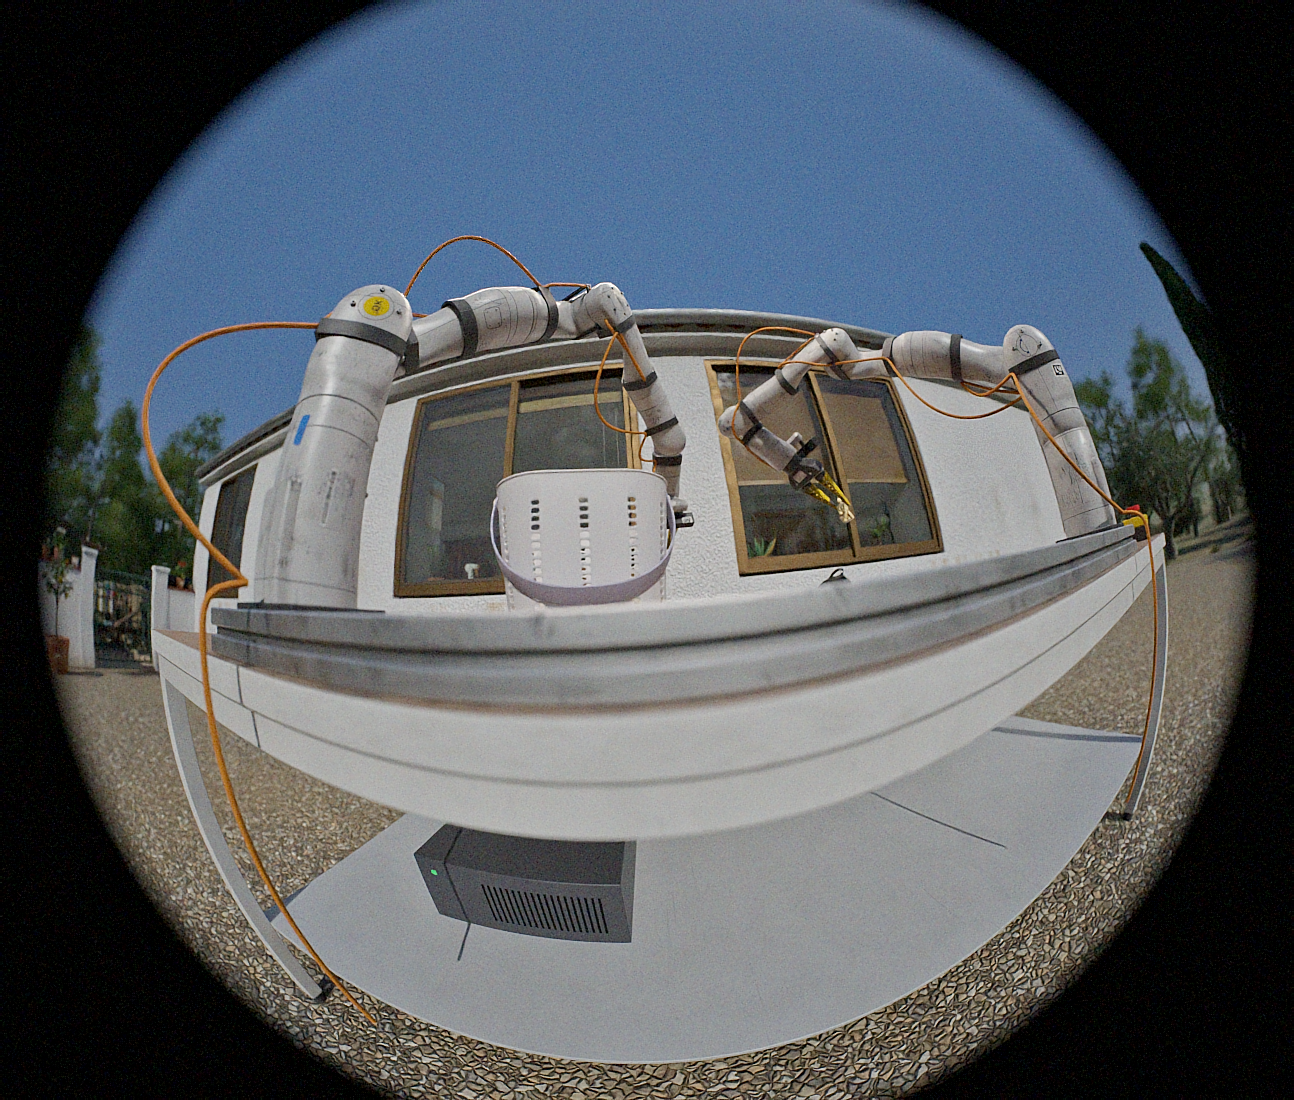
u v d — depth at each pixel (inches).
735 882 16.24
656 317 69.82
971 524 69.55
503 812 4.39
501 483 15.47
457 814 4.34
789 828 21.69
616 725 4.38
